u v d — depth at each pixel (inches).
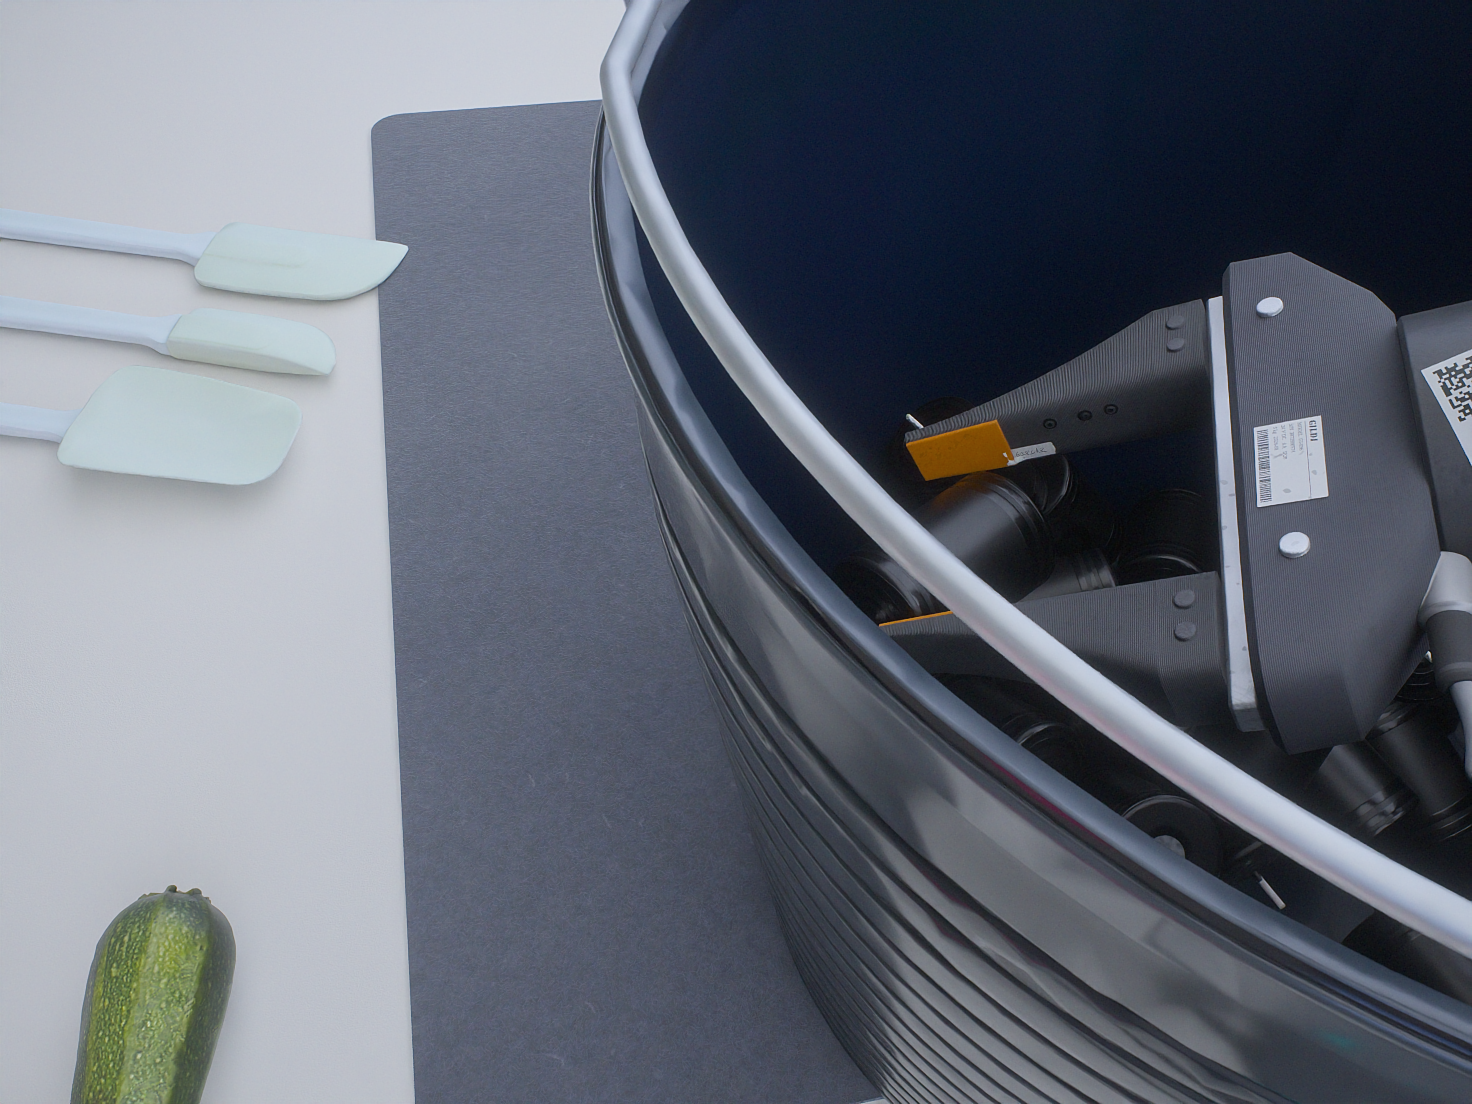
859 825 7.63
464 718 17.47
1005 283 16.69
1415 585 9.32
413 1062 14.49
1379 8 14.71
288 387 21.69
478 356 22.26
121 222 24.43
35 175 25.28
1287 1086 6.23
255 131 26.62
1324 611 9.20
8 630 18.20
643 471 20.64
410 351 22.26
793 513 15.88
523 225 24.76
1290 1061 6.00
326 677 17.92
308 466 20.52
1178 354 11.91
